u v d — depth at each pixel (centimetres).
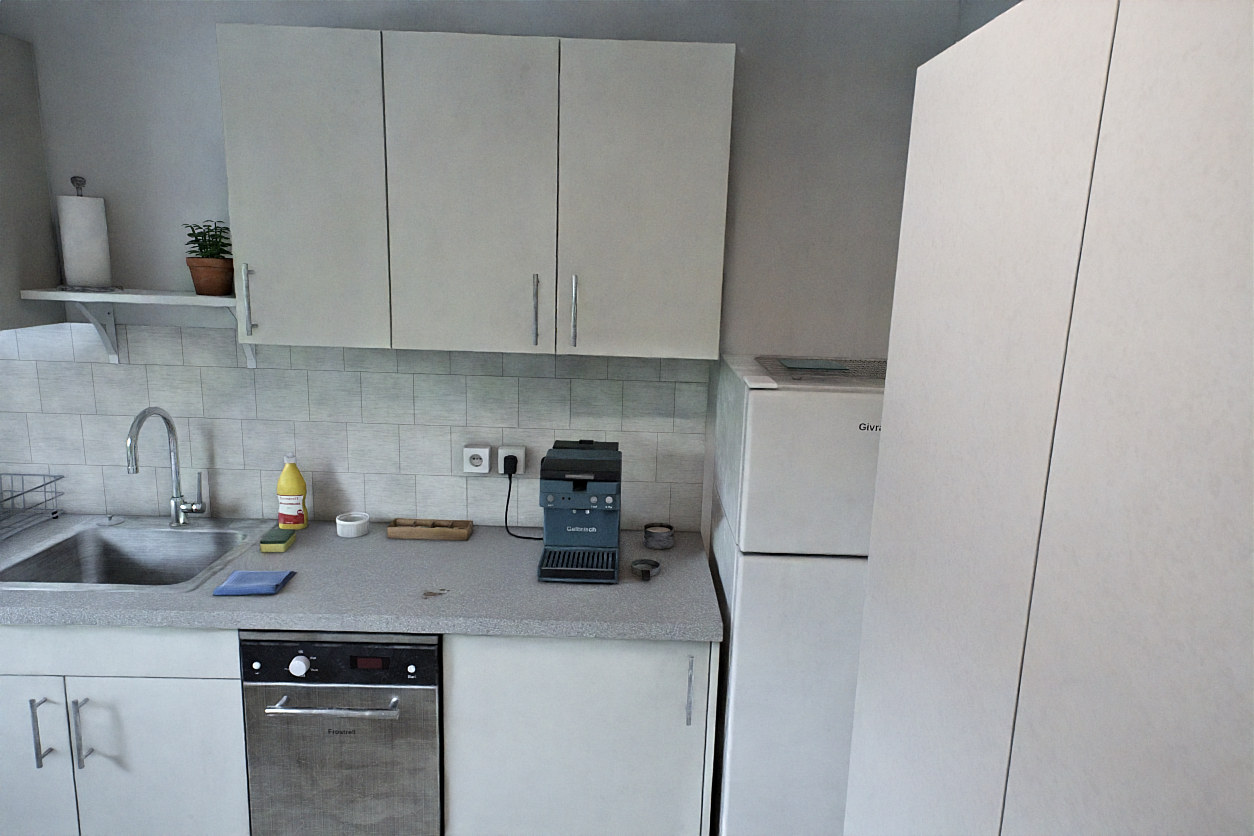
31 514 241.7
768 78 218.8
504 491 241.6
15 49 211.2
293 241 195.1
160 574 233.6
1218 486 46.2
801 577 180.6
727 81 187.7
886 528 102.8
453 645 189.2
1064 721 61.1
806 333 232.6
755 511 177.5
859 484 176.2
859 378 182.7
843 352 233.7
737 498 185.3
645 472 240.4
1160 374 51.3
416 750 193.1
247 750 193.1
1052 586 63.2
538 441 238.5
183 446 238.8
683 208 193.4
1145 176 53.6
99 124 221.4
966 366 80.2
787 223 226.4
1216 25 47.8
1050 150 65.7
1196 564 47.7
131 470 212.5
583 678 190.9
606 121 189.5
